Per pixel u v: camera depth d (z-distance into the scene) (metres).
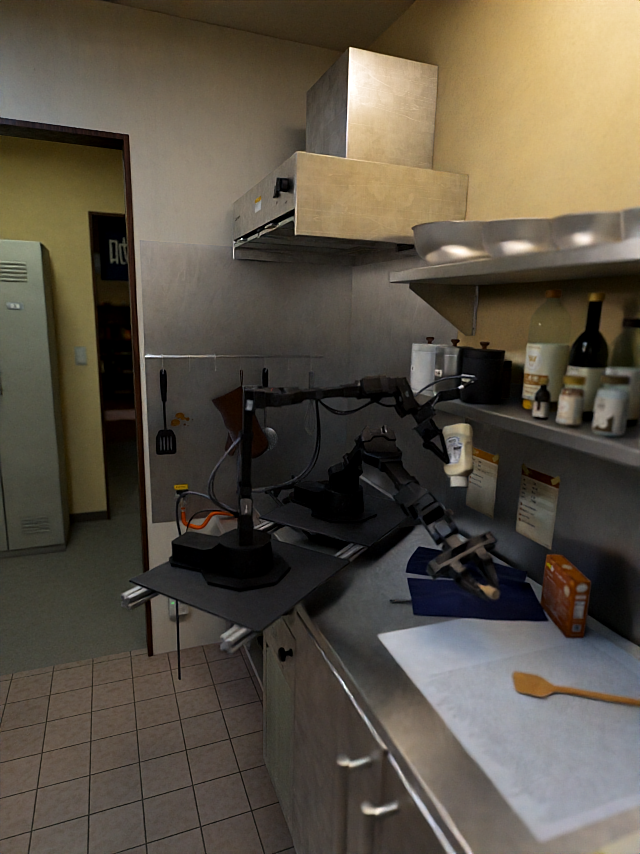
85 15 1.800
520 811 0.735
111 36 1.838
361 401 2.305
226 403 2.184
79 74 1.827
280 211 1.521
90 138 1.898
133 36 1.860
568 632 1.137
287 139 2.113
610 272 1.037
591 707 0.936
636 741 0.863
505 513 1.496
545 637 1.140
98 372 3.624
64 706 2.032
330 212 1.436
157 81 1.914
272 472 2.374
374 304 2.146
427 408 1.280
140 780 1.719
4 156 3.204
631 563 1.138
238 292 2.163
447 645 1.104
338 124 1.653
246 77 2.015
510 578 1.367
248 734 1.918
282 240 1.789
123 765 1.775
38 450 3.145
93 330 3.568
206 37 1.941
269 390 1.231
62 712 2.001
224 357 2.153
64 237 3.400
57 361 3.529
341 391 1.261
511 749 0.841
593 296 1.084
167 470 2.205
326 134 1.742
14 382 3.029
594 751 0.841
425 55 1.732
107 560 3.223
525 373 1.222
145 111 1.919
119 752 1.826
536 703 0.943
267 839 1.536
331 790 1.128
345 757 0.926
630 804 0.750
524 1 1.330
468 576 1.047
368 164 1.447
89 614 2.648
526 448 1.406
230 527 2.152
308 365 2.333
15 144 3.212
